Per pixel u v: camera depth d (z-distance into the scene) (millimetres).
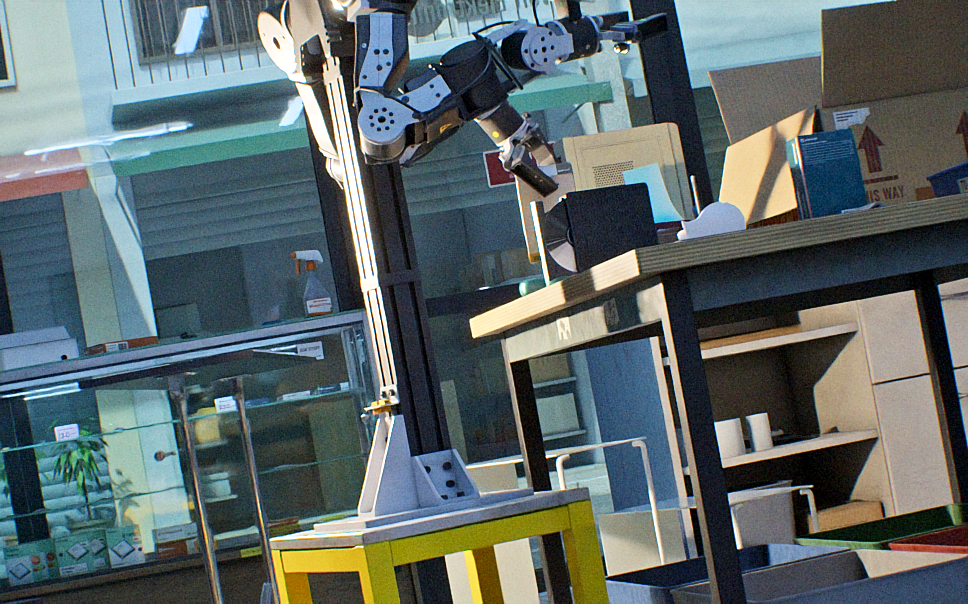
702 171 7082
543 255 2932
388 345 2873
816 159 2892
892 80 3110
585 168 5162
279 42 3066
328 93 2938
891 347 4751
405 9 2752
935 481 4745
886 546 3016
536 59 2726
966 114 3144
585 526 2778
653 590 3008
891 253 2543
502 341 3382
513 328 3299
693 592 2916
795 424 5283
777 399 5280
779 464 5267
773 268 2515
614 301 2705
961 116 3142
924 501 4736
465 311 6818
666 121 6973
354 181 2898
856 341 4798
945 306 4783
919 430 4747
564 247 2947
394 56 2725
